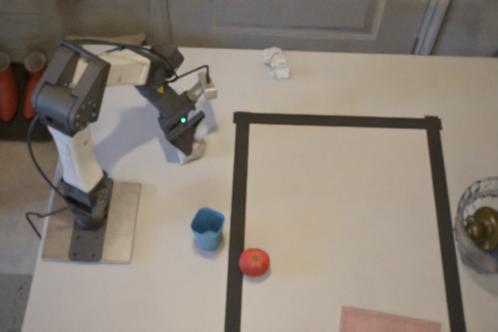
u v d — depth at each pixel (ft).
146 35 8.082
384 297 4.481
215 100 5.306
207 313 4.405
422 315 4.420
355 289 4.507
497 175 4.987
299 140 5.122
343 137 5.142
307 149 5.080
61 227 4.653
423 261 4.620
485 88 5.410
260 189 4.894
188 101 4.717
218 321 4.378
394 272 4.575
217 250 4.639
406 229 4.745
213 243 4.461
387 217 4.792
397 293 4.497
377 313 4.410
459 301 4.474
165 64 4.478
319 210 4.812
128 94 5.323
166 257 4.606
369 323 4.374
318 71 5.474
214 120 5.206
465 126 5.213
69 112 3.576
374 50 8.102
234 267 4.575
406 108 5.294
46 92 3.616
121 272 4.544
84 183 4.163
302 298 4.468
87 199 4.267
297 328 4.362
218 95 5.332
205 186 4.900
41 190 7.702
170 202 4.827
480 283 4.543
